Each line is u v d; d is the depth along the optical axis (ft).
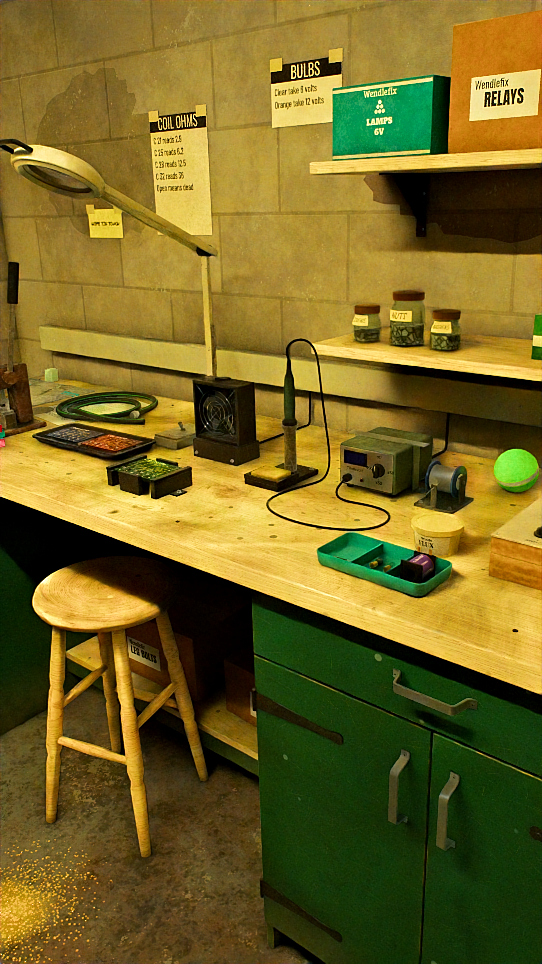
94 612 5.627
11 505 7.139
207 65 6.384
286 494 5.158
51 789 6.346
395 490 5.001
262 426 6.720
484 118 4.333
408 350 5.052
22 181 8.322
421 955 4.343
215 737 6.734
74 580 6.125
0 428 6.287
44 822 6.480
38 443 6.412
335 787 4.376
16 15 7.666
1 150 8.403
